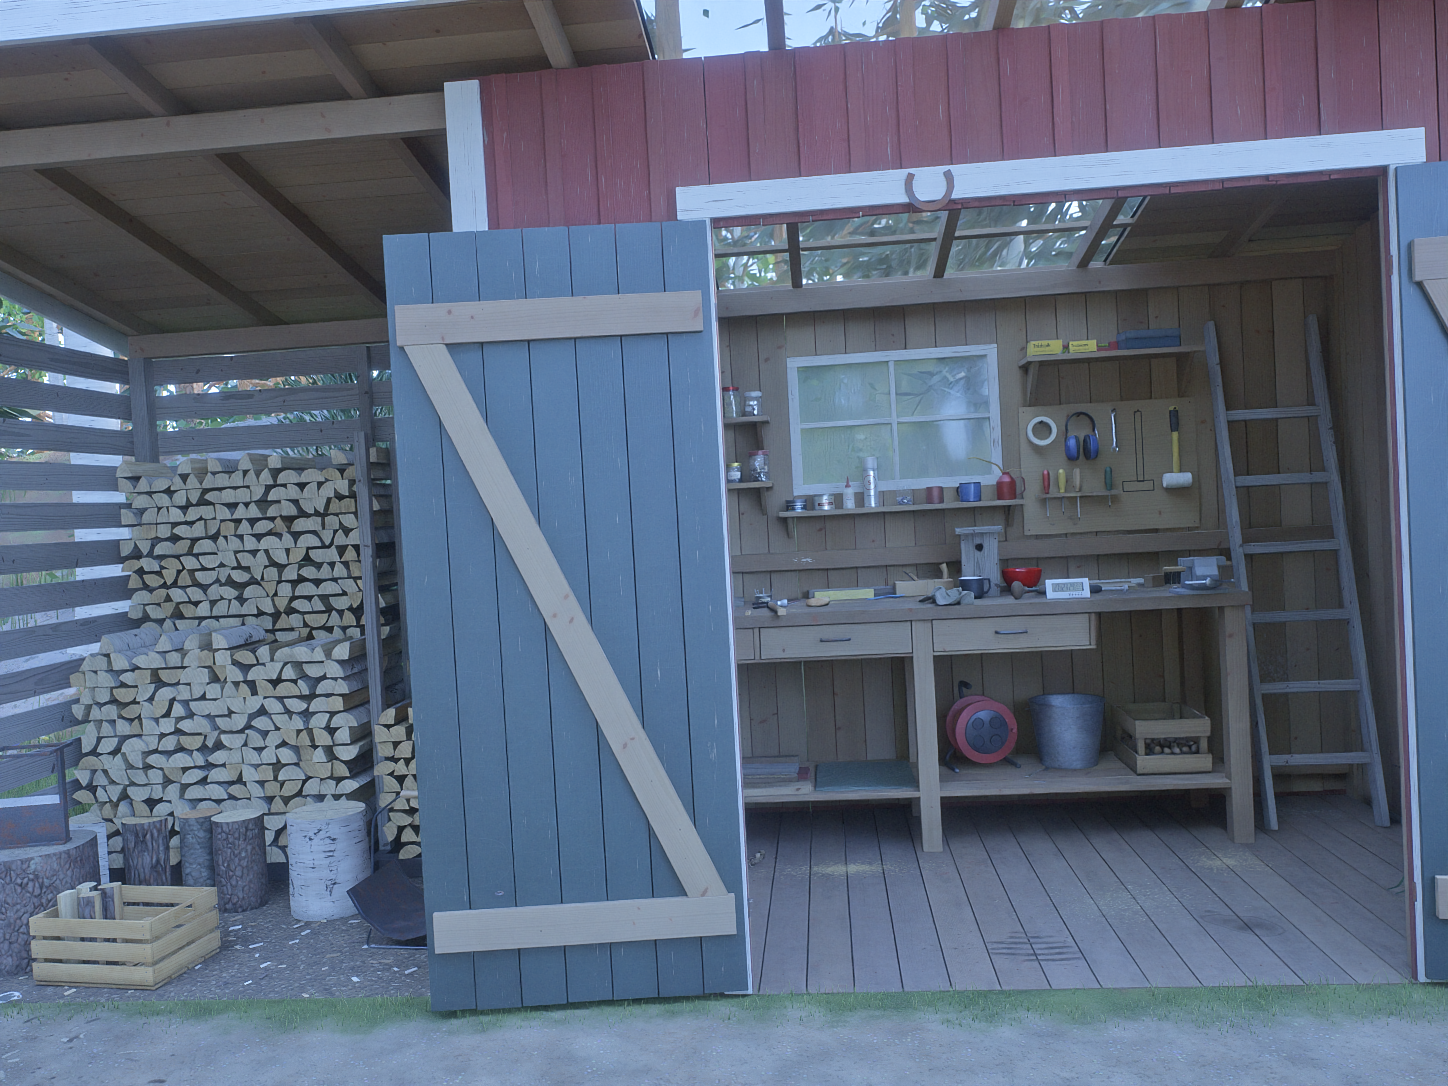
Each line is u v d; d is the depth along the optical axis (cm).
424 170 359.6
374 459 459.7
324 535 462.9
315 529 461.5
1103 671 473.5
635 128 303.1
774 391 481.5
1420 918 290.0
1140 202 426.9
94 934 335.7
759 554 479.8
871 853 423.5
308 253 437.8
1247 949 318.6
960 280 466.9
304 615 463.1
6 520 419.1
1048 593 418.2
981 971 313.5
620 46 308.8
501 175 306.0
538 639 299.8
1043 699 464.1
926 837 420.7
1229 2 287.7
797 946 338.6
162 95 318.0
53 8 280.3
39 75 311.7
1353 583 433.9
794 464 481.9
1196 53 290.0
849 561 476.5
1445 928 287.3
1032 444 471.5
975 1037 276.5
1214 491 467.2
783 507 482.8
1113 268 461.4
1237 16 288.8
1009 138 294.1
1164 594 413.0
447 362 295.1
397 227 417.7
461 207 305.5
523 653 299.8
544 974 302.2
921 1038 277.5
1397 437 289.0
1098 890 371.5
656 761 299.6
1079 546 468.1
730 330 482.2
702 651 301.2
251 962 350.7
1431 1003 281.1
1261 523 465.9
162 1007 320.5
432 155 365.4
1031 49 293.6
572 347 298.0
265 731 434.4
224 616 477.6
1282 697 467.5
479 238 296.5
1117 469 468.8
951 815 467.7
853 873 401.9
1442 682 285.3
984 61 294.7
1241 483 447.3
